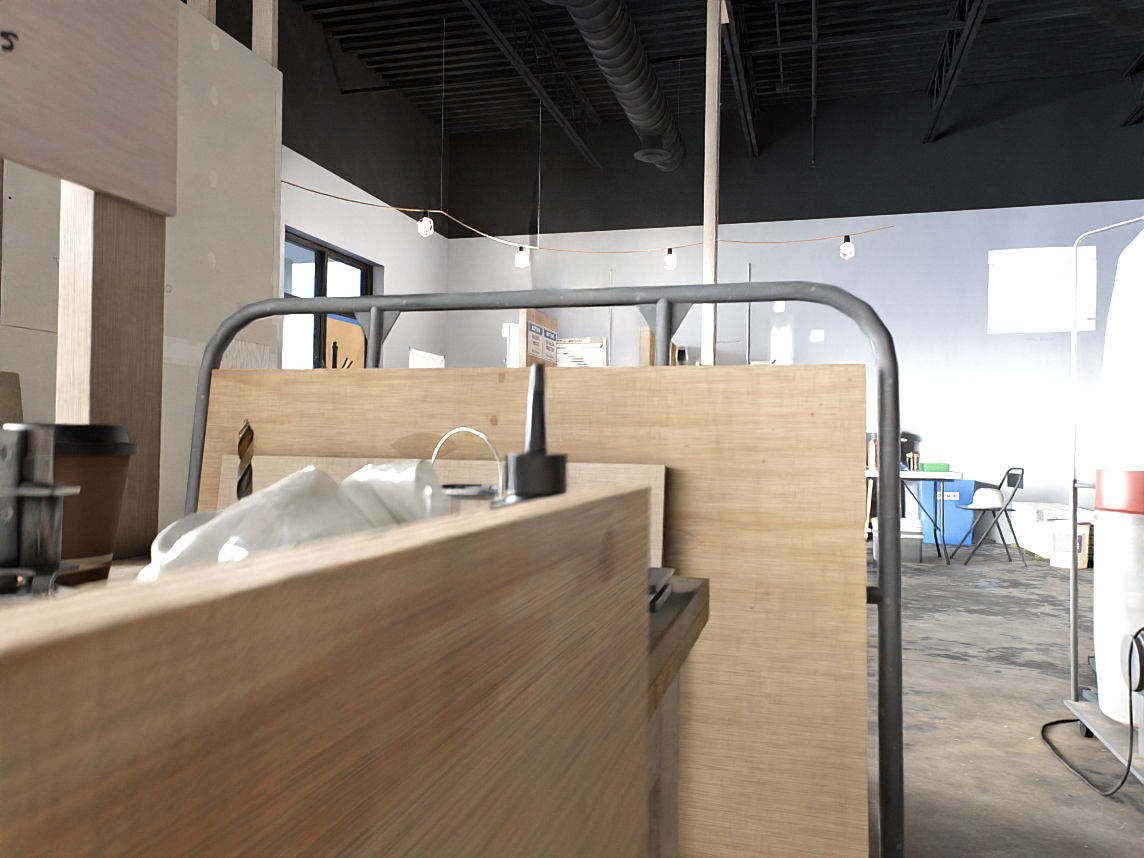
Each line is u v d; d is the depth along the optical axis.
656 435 1.355
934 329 8.779
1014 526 8.279
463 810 0.174
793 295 1.348
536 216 9.966
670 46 7.893
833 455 1.280
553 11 7.269
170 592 0.103
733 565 1.296
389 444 1.478
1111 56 8.034
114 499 0.663
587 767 0.270
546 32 7.718
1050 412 8.478
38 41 0.723
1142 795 2.389
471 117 9.725
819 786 1.223
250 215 3.362
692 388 1.351
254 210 3.386
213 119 3.158
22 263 2.413
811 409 1.298
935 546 8.190
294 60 7.242
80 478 0.636
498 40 6.705
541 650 0.223
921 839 2.081
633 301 1.418
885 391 1.289
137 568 0.769
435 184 9.913
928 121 8.850
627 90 6.683
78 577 0.644
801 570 1.269
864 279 8.973
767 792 1.239
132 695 0.089
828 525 1.268
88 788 0.084
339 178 7.921
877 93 8.865
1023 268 8.576
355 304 1.552
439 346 10.049
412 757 0.151
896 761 1.221
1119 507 2.627
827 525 1.268
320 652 0.123
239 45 3.300
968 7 6.633
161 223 0.870
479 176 10.171
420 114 9.529
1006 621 4.708
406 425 1.474
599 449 1.377
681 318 1.402
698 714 1.279
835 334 9.036
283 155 7.094
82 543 0.643
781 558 1.279
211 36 3.149
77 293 0.793
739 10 7.191
